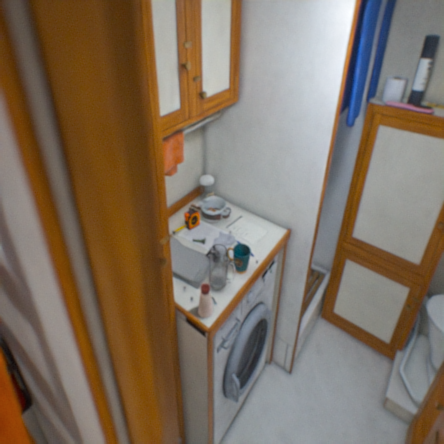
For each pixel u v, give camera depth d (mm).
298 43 1299
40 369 714
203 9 1215
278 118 1479
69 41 194
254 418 1881
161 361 310
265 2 1327
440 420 1275
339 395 1983
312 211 1538
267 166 1616
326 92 1295
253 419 1877
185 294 1330
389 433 1815
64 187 263
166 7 1068
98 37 174
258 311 1578
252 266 1458
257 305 1659
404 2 1626
